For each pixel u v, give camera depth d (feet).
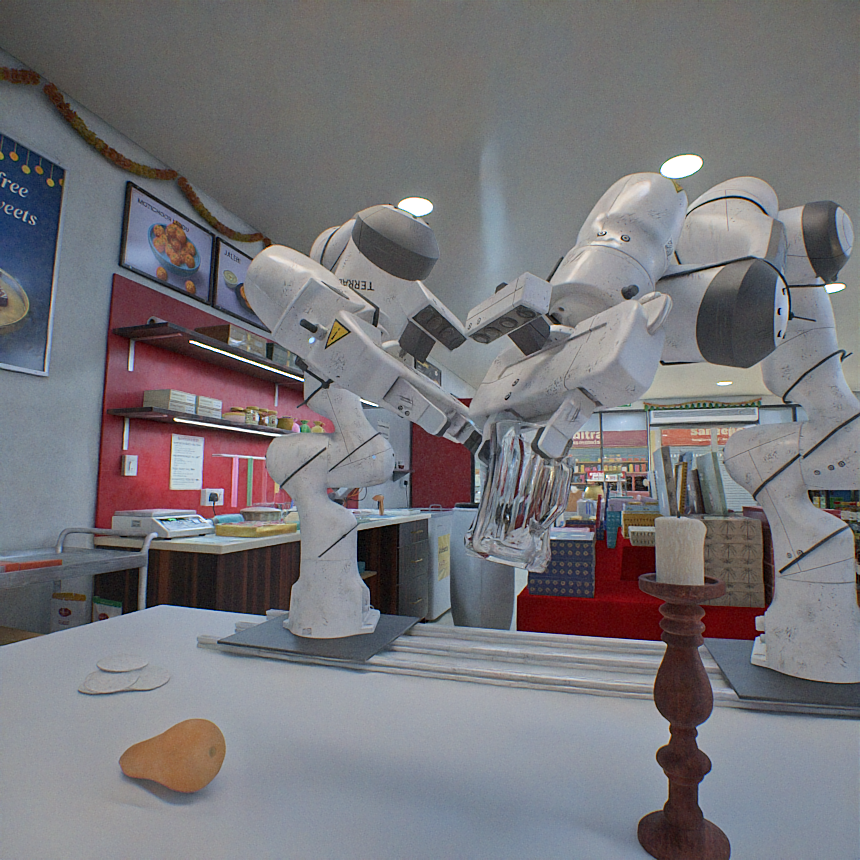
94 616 5.806
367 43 5.906
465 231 10.529
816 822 1.509
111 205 7.246
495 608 12.651
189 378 8.571
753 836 1.462
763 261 1.528
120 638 3.392
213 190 8.997
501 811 1.623
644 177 1.589
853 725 2.141
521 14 5.495
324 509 3.355
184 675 2.769
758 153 7.774
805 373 2.553
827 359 2.534
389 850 1.436
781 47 5.771
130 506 7.408
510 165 8.286
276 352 9.555
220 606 6.275
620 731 2.168
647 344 1.169
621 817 1.581
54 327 6.442
